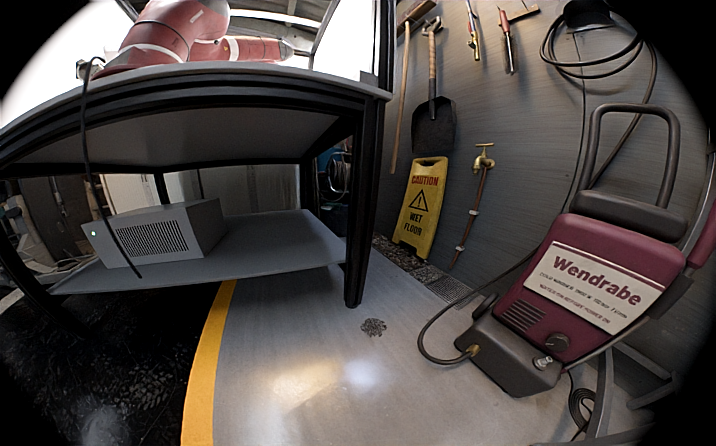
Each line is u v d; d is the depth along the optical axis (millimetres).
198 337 287
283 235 596
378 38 127
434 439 98
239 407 147
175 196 874
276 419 142
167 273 271
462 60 290
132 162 336
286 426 131
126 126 120
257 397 180
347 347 344
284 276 656
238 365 245
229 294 493
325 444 104
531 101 203
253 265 368
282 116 293
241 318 397
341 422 151
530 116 233
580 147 154
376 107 225
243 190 1126
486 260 515
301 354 311
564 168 213
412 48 426
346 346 347
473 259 572
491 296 371
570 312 121
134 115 82
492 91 288
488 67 236
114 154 200
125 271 228
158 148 305
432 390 208
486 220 499
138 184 665
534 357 145
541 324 165
